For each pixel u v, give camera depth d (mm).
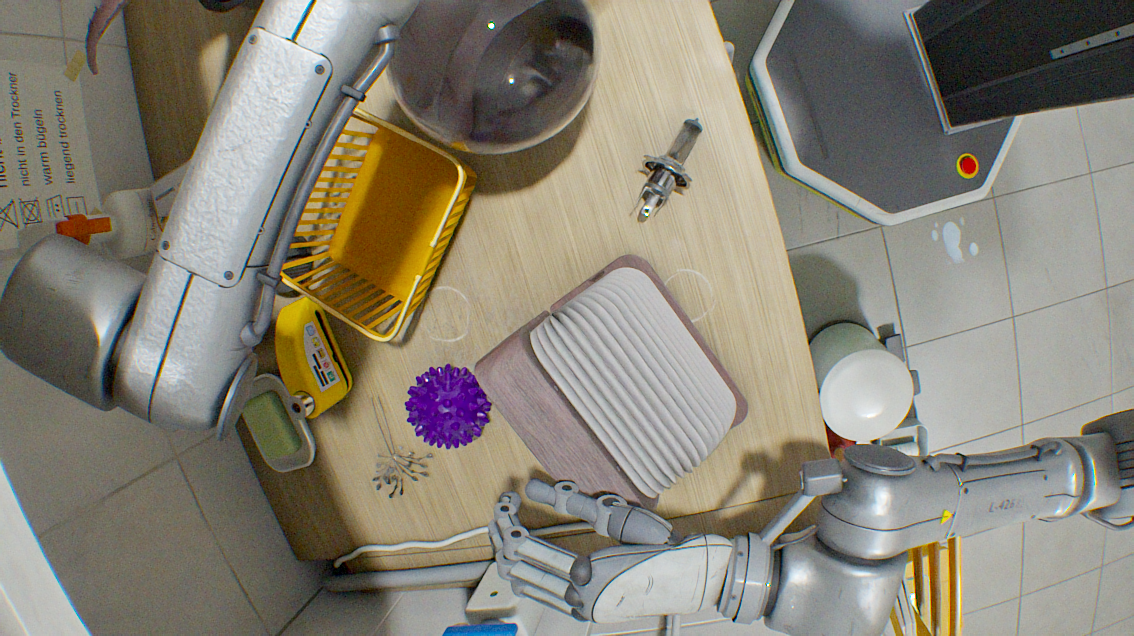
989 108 792
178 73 569
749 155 483
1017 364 1293
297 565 692
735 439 542
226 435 276
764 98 1063
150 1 557
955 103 912
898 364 1099
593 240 525
